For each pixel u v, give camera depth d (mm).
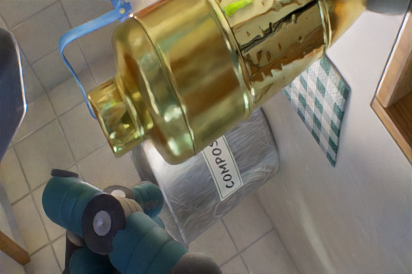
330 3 368
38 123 1192
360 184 566
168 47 339
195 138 357
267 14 352
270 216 1050
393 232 540
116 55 362
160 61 338
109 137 357
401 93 440
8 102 106
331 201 675
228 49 345
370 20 410
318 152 643
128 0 894
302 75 577
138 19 355
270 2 353
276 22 354
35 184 1139
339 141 568
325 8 365
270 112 754
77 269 182
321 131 594
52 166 1151
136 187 226
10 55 102
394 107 451
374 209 560
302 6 359
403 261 548
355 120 510
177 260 164
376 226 574
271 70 362
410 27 367
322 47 383
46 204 181
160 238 168
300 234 892
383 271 612
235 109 363
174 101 339
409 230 504
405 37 377
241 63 348
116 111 356
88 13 1113
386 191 514
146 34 345
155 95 336
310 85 567
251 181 800
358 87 476
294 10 358
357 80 472
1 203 1130
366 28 421
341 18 379
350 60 468
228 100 355
